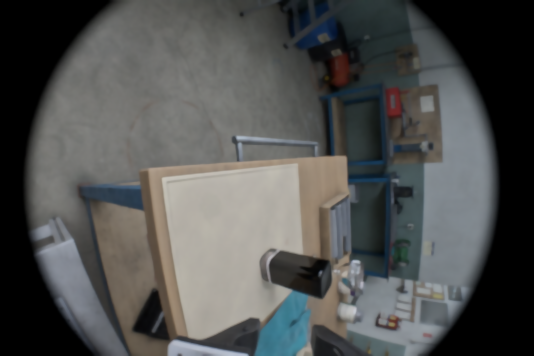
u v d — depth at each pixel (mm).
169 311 245
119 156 888
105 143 840
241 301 338
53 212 683
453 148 2272
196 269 269
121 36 855
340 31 2398
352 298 4315
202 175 278
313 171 569
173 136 1102
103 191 502
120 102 882
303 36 1857
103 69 811
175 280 247
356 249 3206
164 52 1039
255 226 367
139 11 905
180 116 1133
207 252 284
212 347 100
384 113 2225
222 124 1379
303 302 521
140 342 768
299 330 463
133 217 779
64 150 714
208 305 284
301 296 511
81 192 736
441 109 2291
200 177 275
